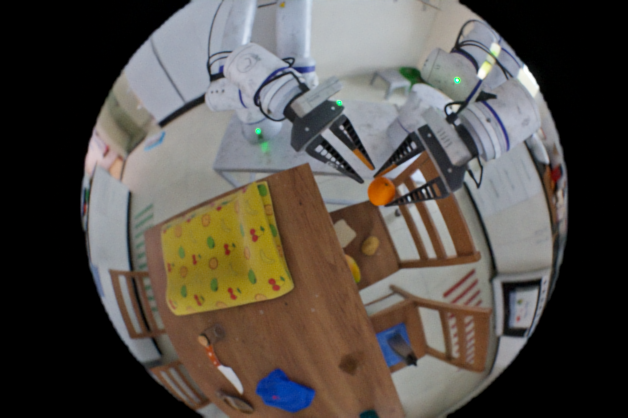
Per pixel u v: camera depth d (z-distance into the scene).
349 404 0.323
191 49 0.922
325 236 0.504
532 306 0.384
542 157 0.424
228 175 0.830
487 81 0.321
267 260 0.413
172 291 0.392
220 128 1.558
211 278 0.427
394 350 0.580
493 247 1.081
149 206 1.290
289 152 0.735
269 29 1.160
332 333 0.420
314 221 0.517
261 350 0.394
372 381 0.360
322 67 1.532
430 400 0.706
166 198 1.324
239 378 0.347
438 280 1.151
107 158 1.263
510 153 0.726
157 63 0.749
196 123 1.602
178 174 1.401
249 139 0.732
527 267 0.649
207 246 0.474
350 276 0.471
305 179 0.556
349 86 1.749
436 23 0.919
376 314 0.747
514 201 0.791
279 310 0.438
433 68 0.244
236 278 0.424
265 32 1.180
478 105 0.165
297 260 0.483
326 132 0.770
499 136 0.151
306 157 0.728
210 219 0.500
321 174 0.738
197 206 0.524
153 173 1.412
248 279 0.420
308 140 0.294
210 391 0.293
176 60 0.918
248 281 0.417
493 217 1.046
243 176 1.390
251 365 0.373
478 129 0.171
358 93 1.712
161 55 0.695
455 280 1.144
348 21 1.025
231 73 0.245
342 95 1.693
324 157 0.295
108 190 0.819
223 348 0.384
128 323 0.262
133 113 1.302
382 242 0.804
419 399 0.747
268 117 0.298
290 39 0.377
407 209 0.651
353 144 0.315
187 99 1.487
